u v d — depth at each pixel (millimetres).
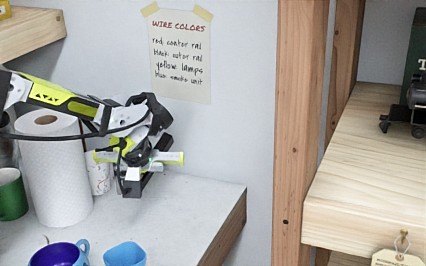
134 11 1097
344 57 872
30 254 998
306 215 622
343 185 648
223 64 1072
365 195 626
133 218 1093
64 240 1033
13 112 1313
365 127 793
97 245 1016
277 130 575
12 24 1051
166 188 1195
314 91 572
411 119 726
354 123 807
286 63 533
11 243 1031
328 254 1082
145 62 1147
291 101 552
